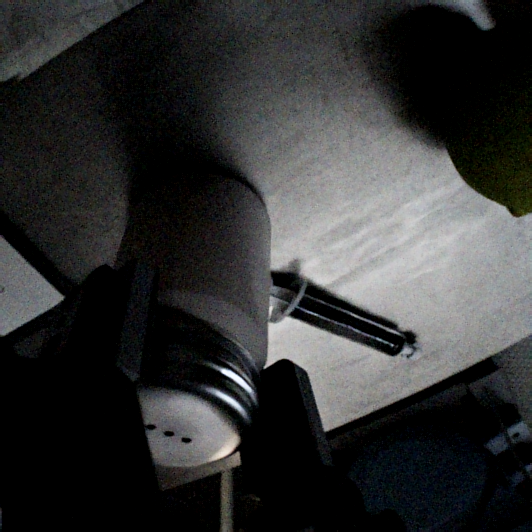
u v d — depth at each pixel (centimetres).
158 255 11.7
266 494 9.6
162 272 11.0
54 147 16.4
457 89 12.5
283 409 11.0
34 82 15.0
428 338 22.5
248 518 208.4
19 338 21.4
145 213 14.5
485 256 19.7
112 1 12.5
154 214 14.0
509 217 18.6
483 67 11.5
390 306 21.2
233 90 15.5
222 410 8.8
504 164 11.9
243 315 10.7
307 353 22.7
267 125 16.3
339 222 18.6
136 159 16.9
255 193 17.8
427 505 111.5
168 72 15.1
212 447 9.4
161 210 14.1
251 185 17.6
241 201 15.6
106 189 17.5
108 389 6.0
